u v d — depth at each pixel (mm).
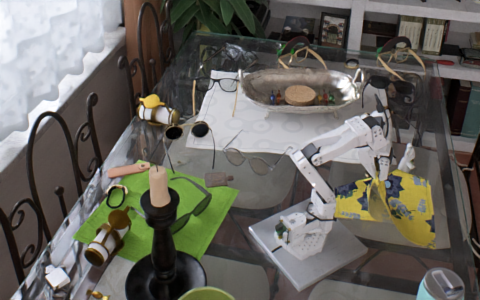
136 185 1329
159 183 938
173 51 1955
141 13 1665
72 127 1896
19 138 1514
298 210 1245
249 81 1662
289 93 1625
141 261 1112
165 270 1021
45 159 1736
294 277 1078
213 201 1285
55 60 1700
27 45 1530
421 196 1305
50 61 1598
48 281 1061
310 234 1181
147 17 2086
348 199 1293
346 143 1064
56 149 1800
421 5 2279
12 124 1472
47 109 1644
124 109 2346
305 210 1146
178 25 2146
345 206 1274
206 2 2103
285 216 1228
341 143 1067
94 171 1392
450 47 2518
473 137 2486
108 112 2185
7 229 1048
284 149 1463
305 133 1529
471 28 2649
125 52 2292
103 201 1277
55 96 1646
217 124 1561
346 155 1443
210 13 2163
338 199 1294
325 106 1525
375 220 1235
